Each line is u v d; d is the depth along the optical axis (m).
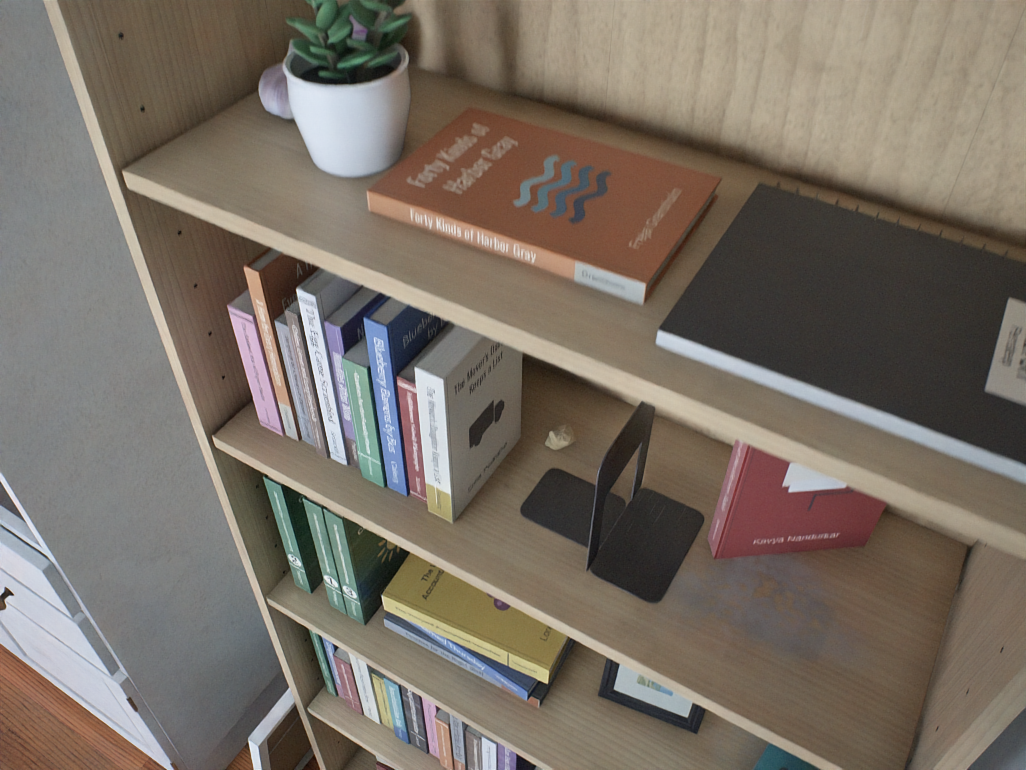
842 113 0.688
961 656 0.721
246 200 0.711
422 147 0.734
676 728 1.093
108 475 1.204
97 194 1.019
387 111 0.694
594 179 0.701
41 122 0.923
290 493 1.080
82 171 0.990
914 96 0.651
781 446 0.540
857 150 0.700
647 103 0.774
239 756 1.820
